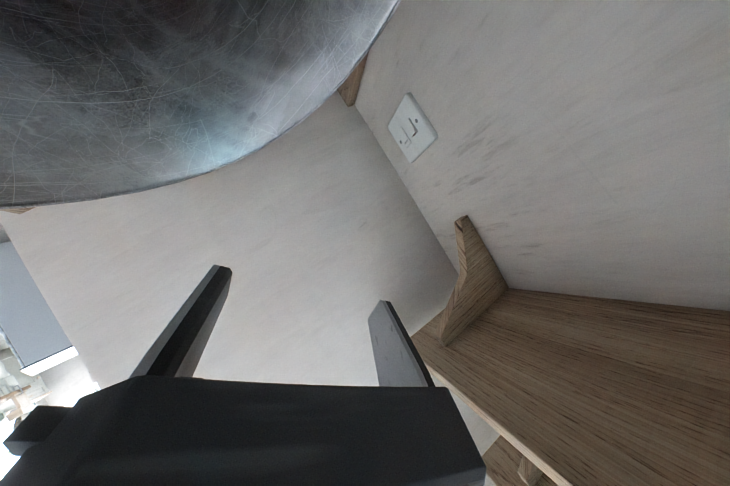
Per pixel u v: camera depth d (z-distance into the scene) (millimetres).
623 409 143
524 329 260
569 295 265
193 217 364
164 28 161
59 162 120
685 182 145
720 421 112
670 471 108
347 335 401
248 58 171
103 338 312
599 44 147
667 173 150
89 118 135
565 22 155
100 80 142
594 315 220
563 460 138
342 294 409
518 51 188
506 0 176
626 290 212
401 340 103
